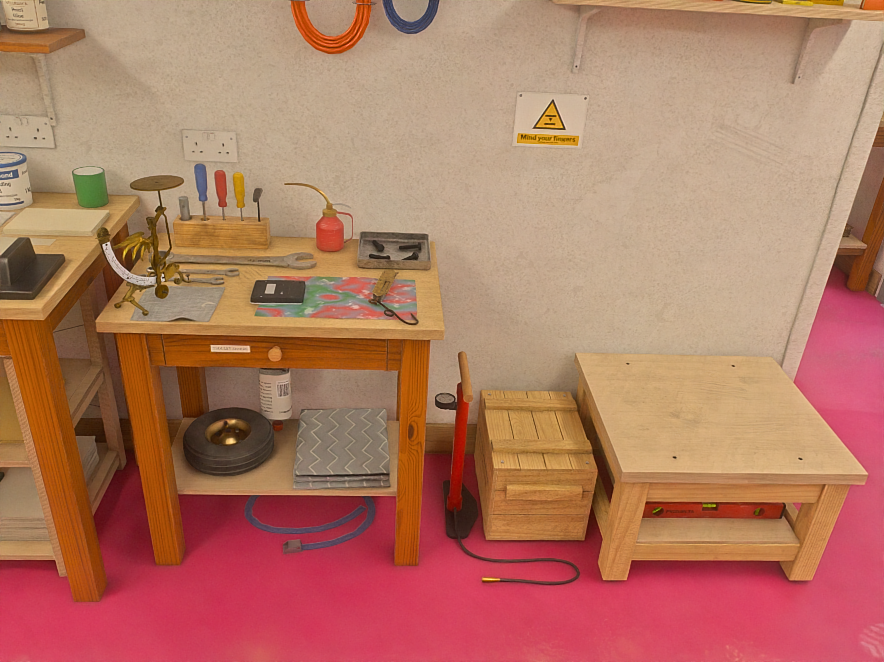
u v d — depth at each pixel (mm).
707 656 2010
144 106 2074
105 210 2035
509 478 2195
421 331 1808
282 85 2066
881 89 2139
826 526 2134
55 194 2158
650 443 2086
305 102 2091
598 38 2048
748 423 2195
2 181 1997
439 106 2114
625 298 2440
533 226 2303
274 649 1955
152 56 2013
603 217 2300
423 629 2034
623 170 2232
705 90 2130
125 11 1957
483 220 2285
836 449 2109
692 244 2359
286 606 2075
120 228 2045
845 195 2289
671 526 2201
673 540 2152
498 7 1998
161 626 1996
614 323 2483
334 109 2104
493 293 2407
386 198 2236
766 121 2182
